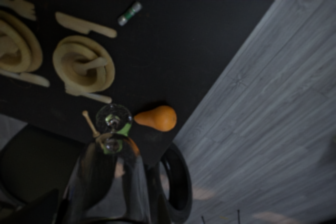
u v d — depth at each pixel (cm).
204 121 143.5
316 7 89.4
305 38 98.8
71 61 37.8
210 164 179.4
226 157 170.4
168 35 34.2
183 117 47.2
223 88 122.9
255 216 247.6
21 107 49.5
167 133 51.5
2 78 43.7
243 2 29.9
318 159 161.9
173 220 112.6
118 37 35.2
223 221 267.1
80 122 51.4
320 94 120.0
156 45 35.6
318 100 123.1
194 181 202.1
